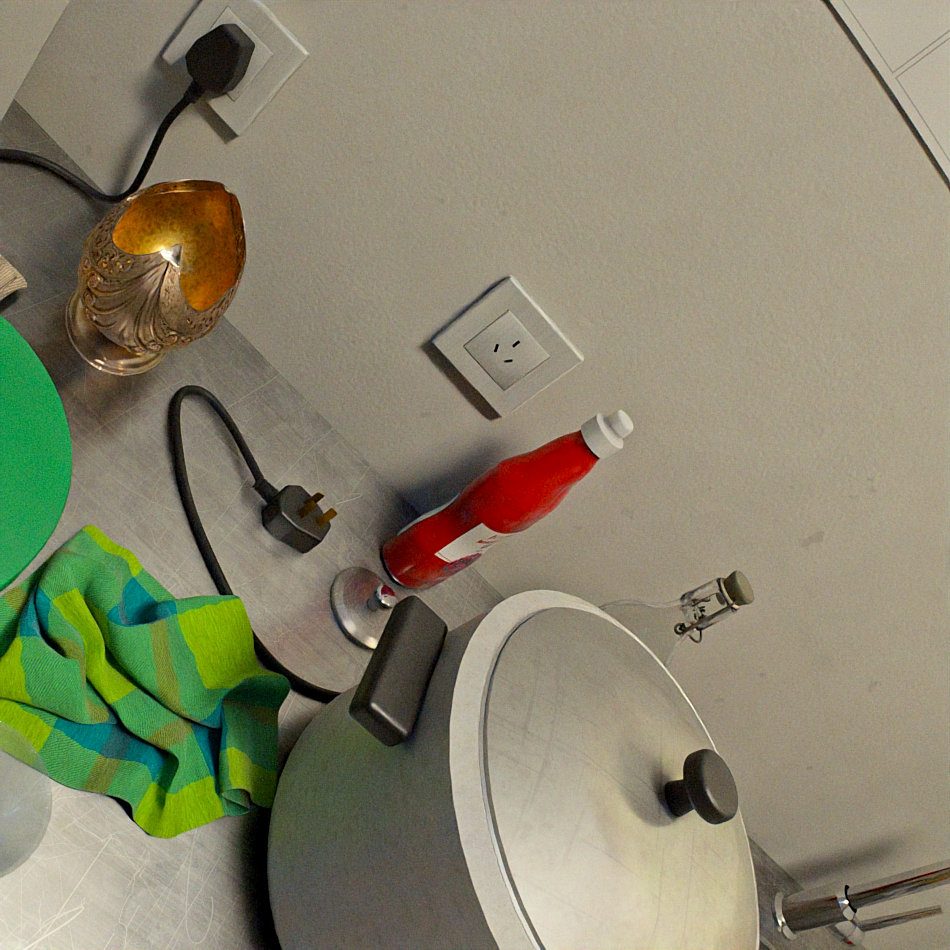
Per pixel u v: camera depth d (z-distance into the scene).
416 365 0.634
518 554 0.709
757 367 0.568
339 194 0.574
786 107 0.473
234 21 0.513
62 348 0.502
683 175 0.511
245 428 0.598
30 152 0.569
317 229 0.592
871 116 0.462
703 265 0.539
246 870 0.408
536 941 0.296
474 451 0.663
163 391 0.553
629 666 0.435
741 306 0.548
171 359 0.575
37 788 0.350
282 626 0.523
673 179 0.514
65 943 0.321
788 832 0.829
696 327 0.564
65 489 0.312
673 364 0.583
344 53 0.519
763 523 0.634
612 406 0.613
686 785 0.364
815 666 0.698
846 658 0.686
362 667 0.557
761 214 0.512
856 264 0.512
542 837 0.319
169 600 0.463
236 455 0.575
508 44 0.493
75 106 0.581
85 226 0.576
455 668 0.366
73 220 0.569
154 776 0.394
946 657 0.660
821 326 0.541
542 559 0.706
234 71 0.512
